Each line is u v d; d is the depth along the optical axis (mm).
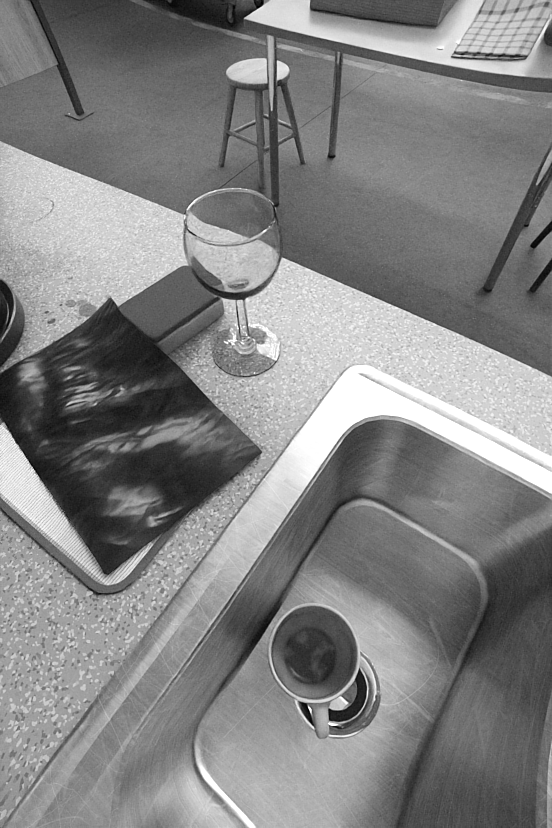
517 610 403
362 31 1381
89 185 627
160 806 317
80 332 465
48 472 381
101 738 283
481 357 443
